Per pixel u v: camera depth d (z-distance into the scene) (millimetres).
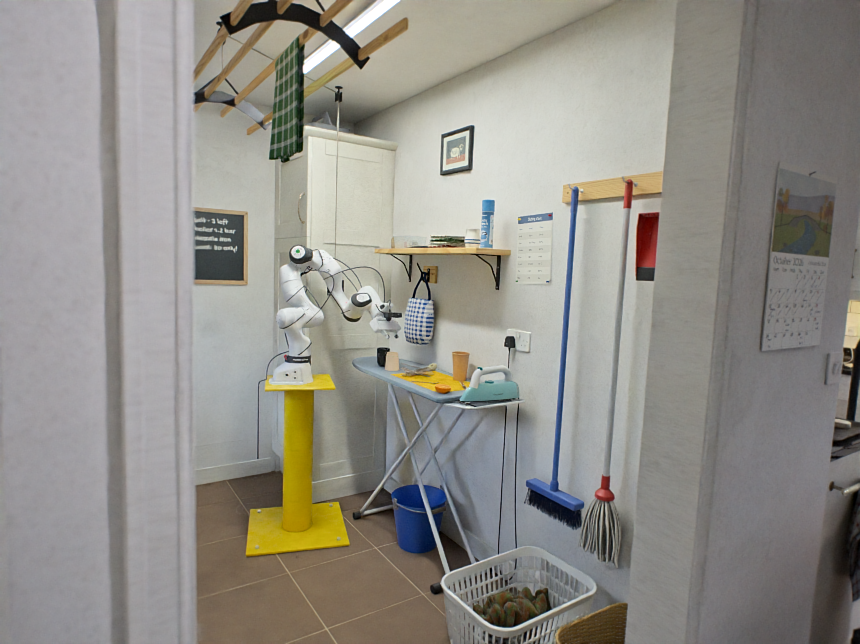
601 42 1997
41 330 485
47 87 469
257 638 2045
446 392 2338
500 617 1957
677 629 1169
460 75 2719
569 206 2143
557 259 2202
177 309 532
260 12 1419
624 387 1947
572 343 2146
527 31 2201
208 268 3310
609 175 1981
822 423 1466
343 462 3298
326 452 3235
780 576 1420
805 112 1229
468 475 2738
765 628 1403
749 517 1287
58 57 471
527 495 2251
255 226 3448
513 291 2427
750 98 1064
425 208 3015
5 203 462
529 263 2335
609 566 2020
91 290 503
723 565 1240
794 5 1152
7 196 462
